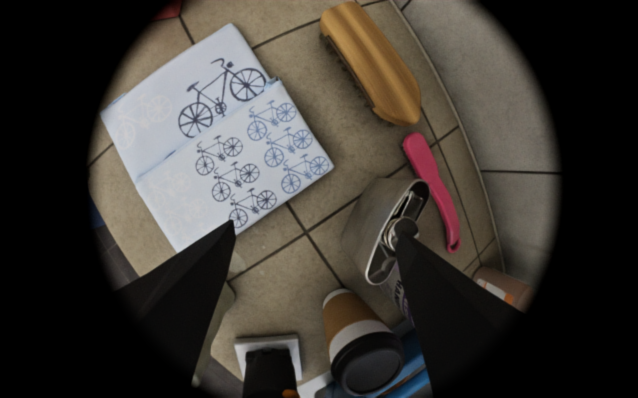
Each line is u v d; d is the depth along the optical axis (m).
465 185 0.268
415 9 0.207
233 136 0.189
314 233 0.227
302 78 0.212
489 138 0.227
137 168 0.172
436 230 0.262
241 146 0.192
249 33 0.196
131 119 0.166
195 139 0.182
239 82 0.192
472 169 0.270
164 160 0.176
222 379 1.042
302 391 0.239
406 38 0.235
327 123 0.221
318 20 0.212
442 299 0.056
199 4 0.179
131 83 0.172
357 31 0.179
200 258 0.054
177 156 0.177
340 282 0.239
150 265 0.190
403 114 0.195
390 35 0.230
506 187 0.236
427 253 0.069
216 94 0.189
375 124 0.233
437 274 0.060
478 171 0.269
